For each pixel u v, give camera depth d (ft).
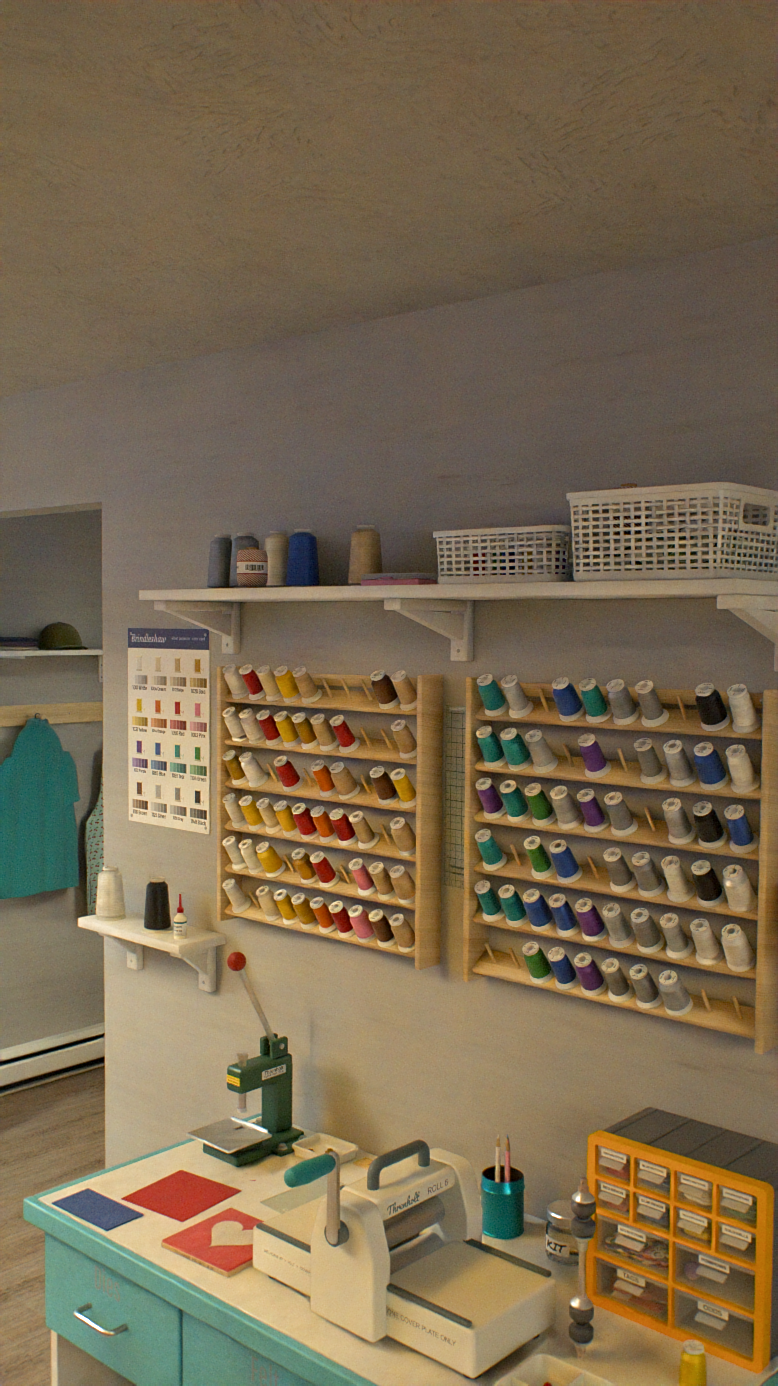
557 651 6.921
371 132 4.777
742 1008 6.219
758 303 6.078
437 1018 7.593
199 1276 6.438
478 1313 5.630
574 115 4.604
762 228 5.894
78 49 4.102
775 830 6.007
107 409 9.533
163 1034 9.367
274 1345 5.896
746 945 6.051
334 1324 6.007
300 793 8.077
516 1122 7.228
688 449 6.352
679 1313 5.980
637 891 6.485
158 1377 6.582
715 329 6.231
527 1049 7.157
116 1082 9.781
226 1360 6.210
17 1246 12.587
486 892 7.028
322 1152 7.938
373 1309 5.768
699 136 4.792
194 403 8.863
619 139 4.828
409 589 6.653
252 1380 6.084
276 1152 7.897
